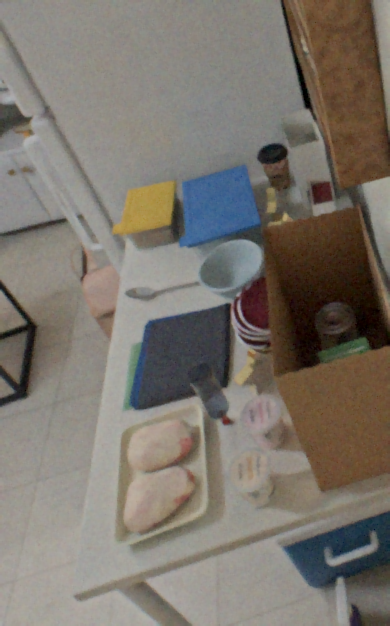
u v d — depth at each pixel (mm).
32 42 1317
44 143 1464
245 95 1533
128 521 887
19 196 2839
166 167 1596
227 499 926
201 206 1419
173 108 1501
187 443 980
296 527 902
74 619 1598
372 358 740
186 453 978
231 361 1138
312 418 789
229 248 1319
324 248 1003
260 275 1318
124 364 1162
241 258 1326
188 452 982
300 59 1159
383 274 1397
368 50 707
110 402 1095
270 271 918
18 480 1938
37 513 1843
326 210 1298
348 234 998
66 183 1546
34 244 2934
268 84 1532
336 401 781
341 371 744
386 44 647
